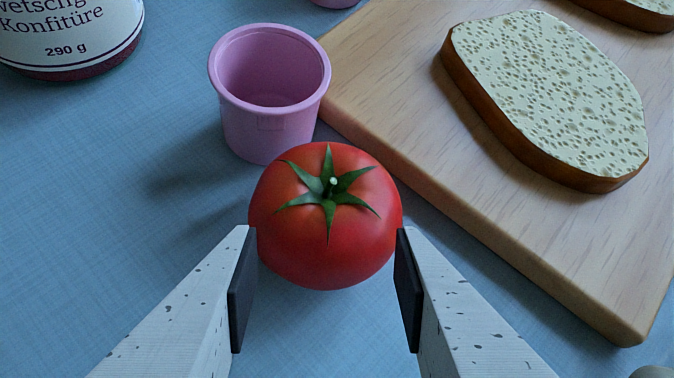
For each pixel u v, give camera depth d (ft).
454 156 0.721
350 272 0.537
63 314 0.576
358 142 0.746
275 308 0.618
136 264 0.620
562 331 0.661
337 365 0.594
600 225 0.697
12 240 0.612
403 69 0.798
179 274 0.621
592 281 0.648
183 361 0.261
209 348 0.295
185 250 0.639
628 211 0.718
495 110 0.727
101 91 0.748
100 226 0.638
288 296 0.628
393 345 0.616
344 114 0.734
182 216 0.663
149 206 0.663
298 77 0.731
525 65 0.780
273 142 0.662
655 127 0.818
